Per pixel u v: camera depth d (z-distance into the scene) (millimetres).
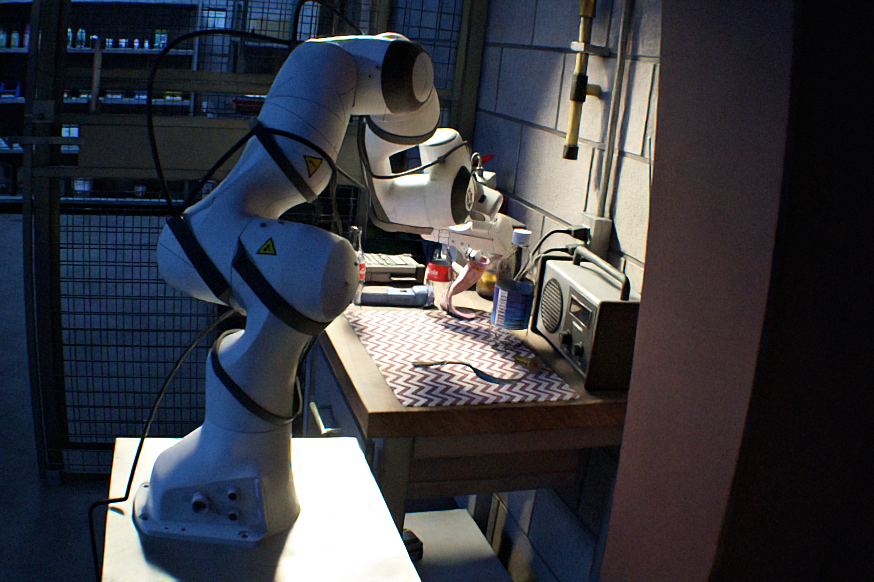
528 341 1560
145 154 2139
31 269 2126
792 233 817
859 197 836
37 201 2139
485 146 2390
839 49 769
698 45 762
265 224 907
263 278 878
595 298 1352
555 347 1508
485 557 1974
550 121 1984
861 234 854
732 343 751
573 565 1809
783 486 937
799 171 797
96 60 1985
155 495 949
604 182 1691
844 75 781
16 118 5718
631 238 1627
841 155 810
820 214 823
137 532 934
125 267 4610
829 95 782
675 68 807
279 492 983
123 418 2827
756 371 718
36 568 1901
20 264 4420
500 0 2284
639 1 1577
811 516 979
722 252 759
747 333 727
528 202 2109
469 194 1436
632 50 1612
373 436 1199
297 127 934
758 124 687
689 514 829
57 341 2287
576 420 1303
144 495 1002
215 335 3272
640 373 924
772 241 684
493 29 2335
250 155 933
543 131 2024
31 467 2384
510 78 2218
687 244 817
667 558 872
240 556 925
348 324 1541
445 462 1387
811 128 786
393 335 1503
